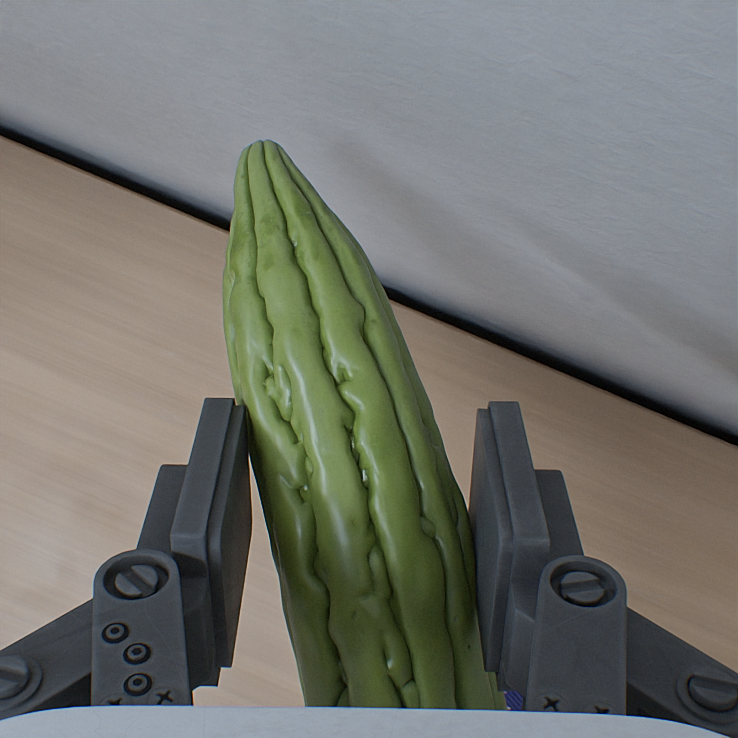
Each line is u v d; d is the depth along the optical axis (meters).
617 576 0.144
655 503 0.396
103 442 0.393
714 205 0.183
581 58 0.149
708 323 0.265
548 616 0.137
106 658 0.131
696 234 0.202
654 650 0.140
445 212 0.265
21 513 0.391
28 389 0.394
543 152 0.193
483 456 0.171
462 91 0.180
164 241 0.398
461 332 0.399
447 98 0.186
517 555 0.148
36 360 0.394
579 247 0.246
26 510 0.391
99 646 0.132
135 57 0.243
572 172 0.197
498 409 0.176
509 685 0.154
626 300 0.277
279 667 0.389
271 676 0.389
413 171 0.241
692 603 0.394
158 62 0.240
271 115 0.244
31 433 0.393
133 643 0.133
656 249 0.222
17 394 0.393
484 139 0.199
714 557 0.395
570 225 0.231
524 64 0.159
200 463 0.163
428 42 0.165
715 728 0.128
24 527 0.390
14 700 0.131
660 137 0.164
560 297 0.307
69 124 0.359
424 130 0.209
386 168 0.248
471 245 0.289
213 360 0.396
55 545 0.390
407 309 0.399
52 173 0.399
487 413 0.177
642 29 0.133
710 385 0.342
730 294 0.232
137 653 0.131
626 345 0.335
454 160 0.220
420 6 0.154
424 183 0.247
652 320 0.287
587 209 0.215
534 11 0.141
